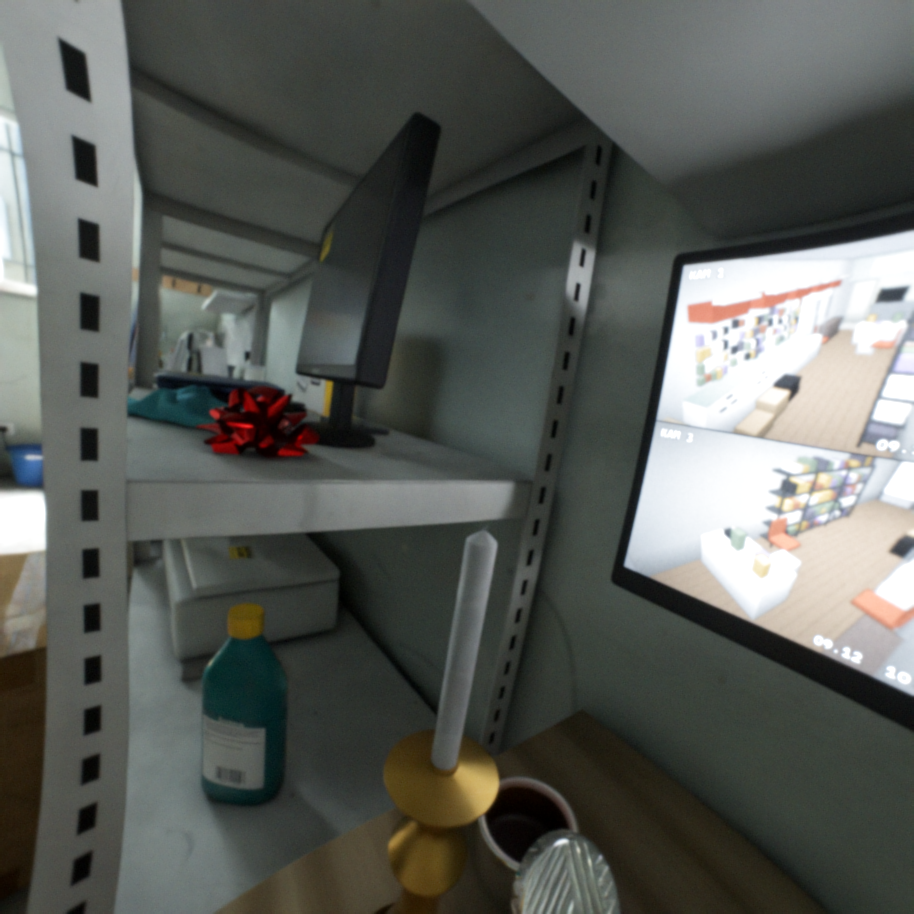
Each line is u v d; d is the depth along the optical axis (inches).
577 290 17.59
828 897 11.65
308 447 18.25
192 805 18.00
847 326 8.38
